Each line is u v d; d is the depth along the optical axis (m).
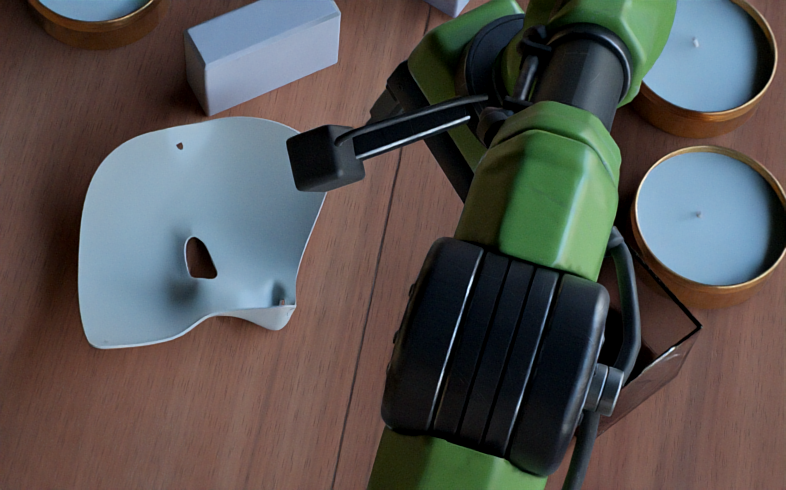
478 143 0.815
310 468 1.093
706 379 1.133
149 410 1.103
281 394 1.112
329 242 1.159
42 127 1.184
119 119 1.189
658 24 0.747
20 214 1.156
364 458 1.098
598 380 0.591
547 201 0.607
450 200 1.177
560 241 0.599
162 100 1.197
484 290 0.577
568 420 0.570
